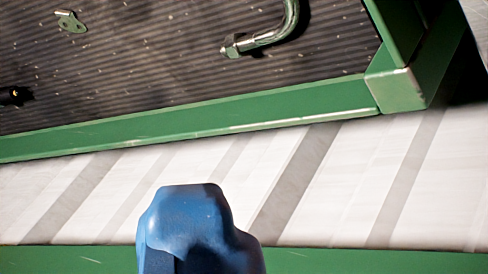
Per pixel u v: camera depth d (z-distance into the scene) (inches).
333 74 17.94
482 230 14.94
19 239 25.00
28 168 32.42
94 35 21.44
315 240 17.83
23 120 26.95
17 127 27.53
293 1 16.49
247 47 18.04
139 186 24.79
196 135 20.07
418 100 15.38
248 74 19.41
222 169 22.85
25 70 24.53
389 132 19.41
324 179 19.71
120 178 26.60
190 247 4.84
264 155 20.79
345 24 16.69
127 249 18.85
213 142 25.00
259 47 18.51
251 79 19.49
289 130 21.20
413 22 15.37
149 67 21.24
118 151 28.10
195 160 24.62
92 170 27.27
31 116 26.48
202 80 20.50
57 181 27.32
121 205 24.23
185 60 20.25
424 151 18.35
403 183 17.62
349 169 19.48
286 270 14.83
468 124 18.40
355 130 20.87
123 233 23.19
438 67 15.97
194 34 19.34
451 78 20.23
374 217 16.95
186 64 20.35
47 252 21.10
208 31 19.00
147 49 20.72
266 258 15.49
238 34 18.26
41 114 26.05
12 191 31.17
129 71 21.84
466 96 19.40
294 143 20.45
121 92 22.79
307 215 18.81
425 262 13.05
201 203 4.91
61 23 21.72
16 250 22.28
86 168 27.22
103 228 23.58
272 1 17.25
